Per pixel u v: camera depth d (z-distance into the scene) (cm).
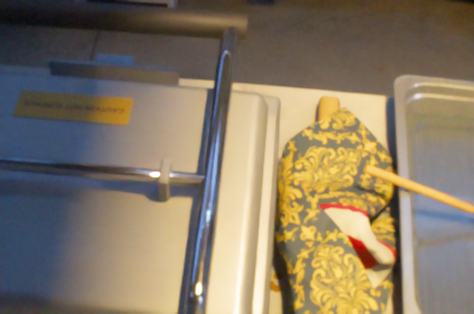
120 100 66.0
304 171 83.2
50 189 60.4
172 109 65.7
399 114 84.9
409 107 89.2
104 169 59.1
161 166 59.0
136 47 225.0
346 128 85.8
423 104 89.9
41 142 63.1
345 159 84.3
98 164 59.5
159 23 71.0
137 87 67.1
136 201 60.0
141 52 223.9
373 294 73.4
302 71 221.7
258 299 60.2
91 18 71.2
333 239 75.0
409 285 72.2
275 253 81.3
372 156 85.0
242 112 65.8
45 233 58.0
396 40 231.0
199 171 62.0
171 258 57.2
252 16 234.6
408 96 88.1
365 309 73.0
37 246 57.3
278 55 225.1
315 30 232.0
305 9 237.5
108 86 67.0
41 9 71.2
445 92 88.6
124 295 55.2
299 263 74.1
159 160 62.5
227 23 70.8
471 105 89.5
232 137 64.2
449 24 236.5
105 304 54.8
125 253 57.3
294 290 72.9
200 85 95.0
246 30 70.9
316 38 230.0
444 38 232.6
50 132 63.8
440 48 229.9
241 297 55.7
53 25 71.9
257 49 226.2
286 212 77.0
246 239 58.6
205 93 66.9
